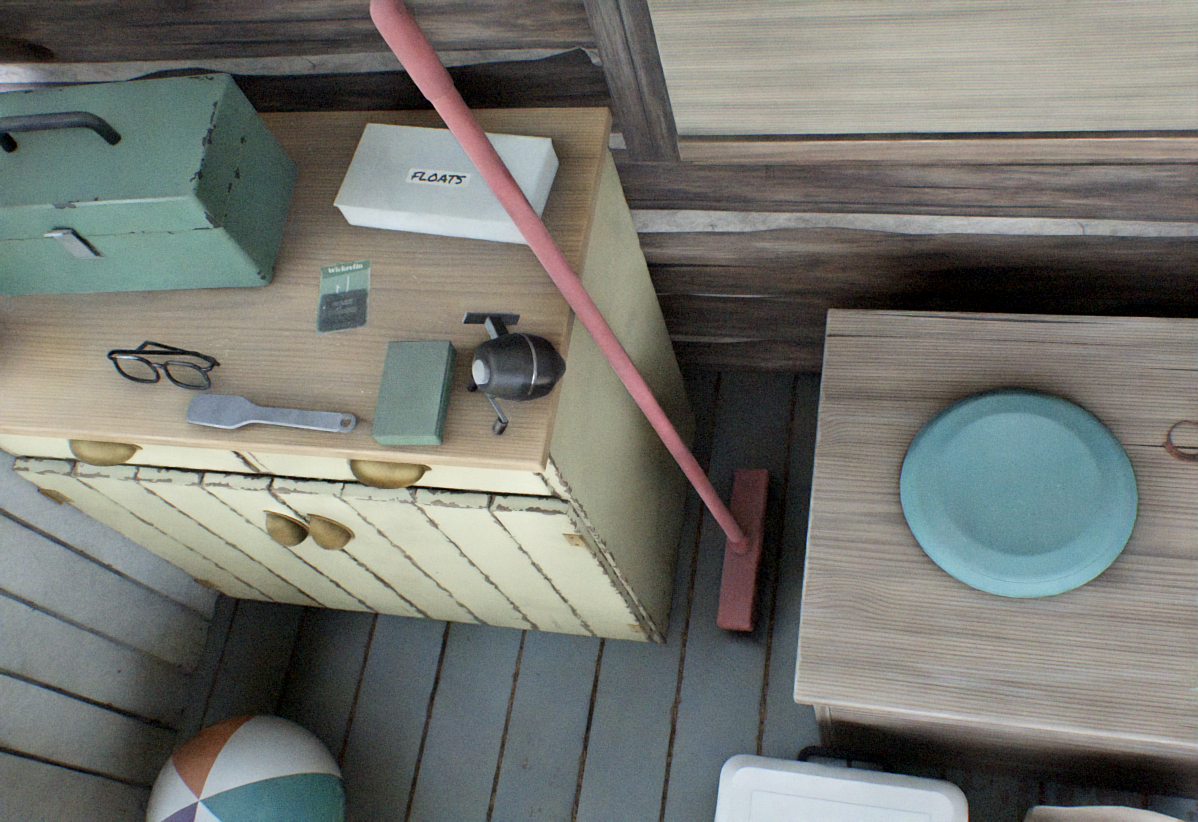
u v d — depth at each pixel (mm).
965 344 1410
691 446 2028
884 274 1608
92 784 1805
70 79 1564
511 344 1103
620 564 1546
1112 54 1102
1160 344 1356
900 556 1312
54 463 1490
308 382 1229
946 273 1585
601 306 1378
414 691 1955
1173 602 1227
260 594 1952
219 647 2072
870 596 1300
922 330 1431
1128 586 1244
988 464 1306
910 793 1394
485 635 1972
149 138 1201
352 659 2006
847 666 1271
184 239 1223
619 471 1512
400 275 1266
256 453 1328
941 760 1646
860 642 1280
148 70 1527
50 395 1298
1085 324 1387
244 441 1214
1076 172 1378
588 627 1788
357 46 1375
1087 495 1267
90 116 1178
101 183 1187
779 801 1421
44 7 1409
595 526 1406
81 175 1199
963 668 1244
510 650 1951
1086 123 1194
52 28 1430
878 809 1393
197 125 1194
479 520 1372
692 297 1836
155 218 1190
